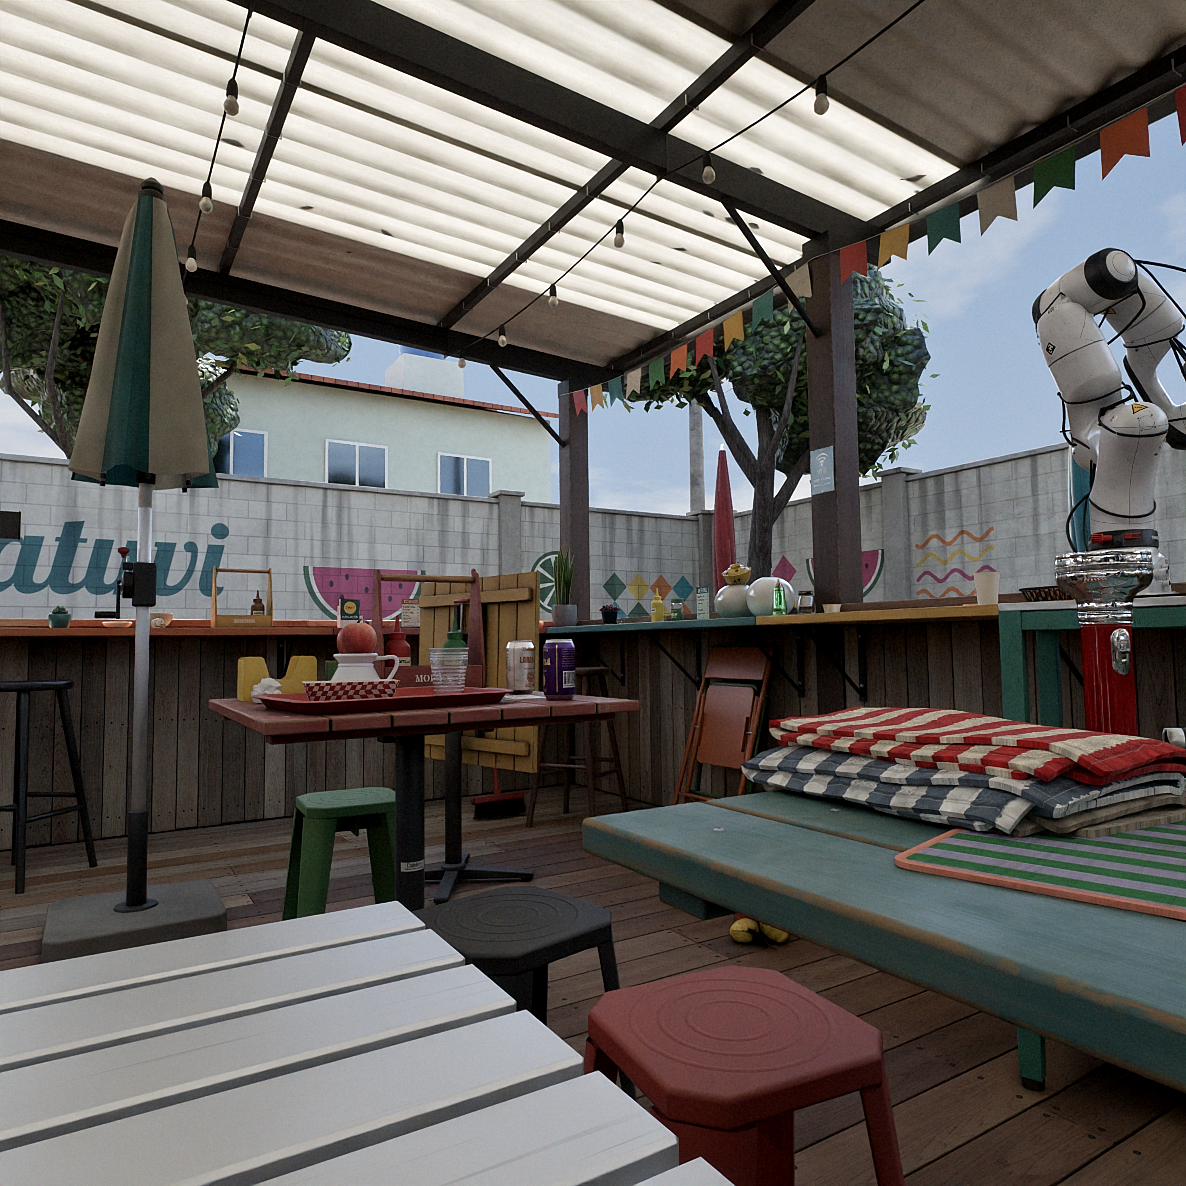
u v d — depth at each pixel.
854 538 3.313
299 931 0.362
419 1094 0.229
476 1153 0.202
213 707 1.763
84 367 11.225
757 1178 1.025
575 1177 0.193
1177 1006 0.245
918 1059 1.660
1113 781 0.453
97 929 2.282
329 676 1.899
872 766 0.545
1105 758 0.454
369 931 0.361
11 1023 0.276
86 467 2.430
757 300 3.663
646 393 9.254
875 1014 1.862
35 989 0.304
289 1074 0.241
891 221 3.534
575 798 4.539
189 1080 0.238
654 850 0.456
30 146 3.240
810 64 2.733
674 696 4.167
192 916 2.382
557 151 3.196
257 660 1.774
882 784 0.529
